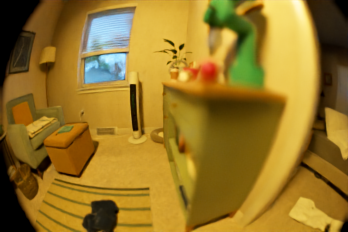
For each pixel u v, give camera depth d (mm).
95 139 1374
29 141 296
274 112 325
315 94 222
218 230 474
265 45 372
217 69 277
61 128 679
